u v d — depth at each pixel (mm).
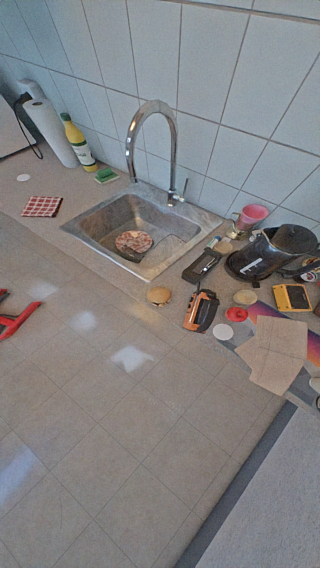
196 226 655
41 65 526
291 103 302
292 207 465
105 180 720
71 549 889
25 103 575
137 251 774
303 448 864
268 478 871
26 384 1191
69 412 1125
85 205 685
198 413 1120
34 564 870
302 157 359
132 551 885
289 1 225
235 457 1031
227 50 291
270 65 279
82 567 865
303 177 389
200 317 415
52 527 920
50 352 1274
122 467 1016
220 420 1104
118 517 934
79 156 692
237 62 296
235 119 367
